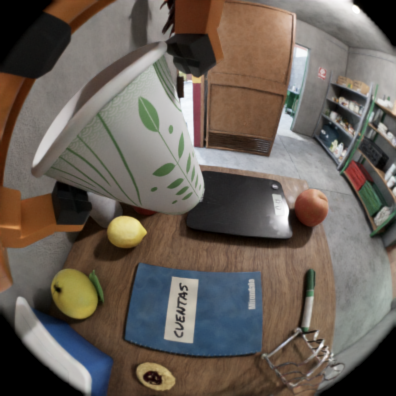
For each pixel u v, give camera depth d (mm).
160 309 159
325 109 2186
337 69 1394
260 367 82
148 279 192
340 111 1935
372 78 659
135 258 225
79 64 147
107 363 59
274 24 718
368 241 885
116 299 166
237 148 2024
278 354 95
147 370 73
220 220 267
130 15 176
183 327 141
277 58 1033
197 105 1665
